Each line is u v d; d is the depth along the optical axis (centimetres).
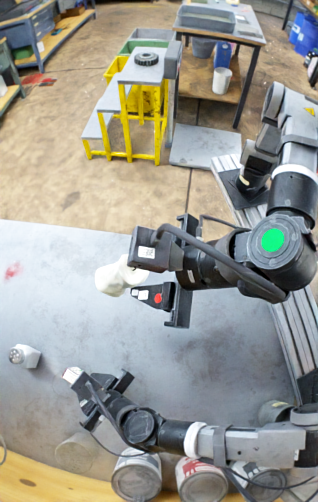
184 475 44.5
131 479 42.5
